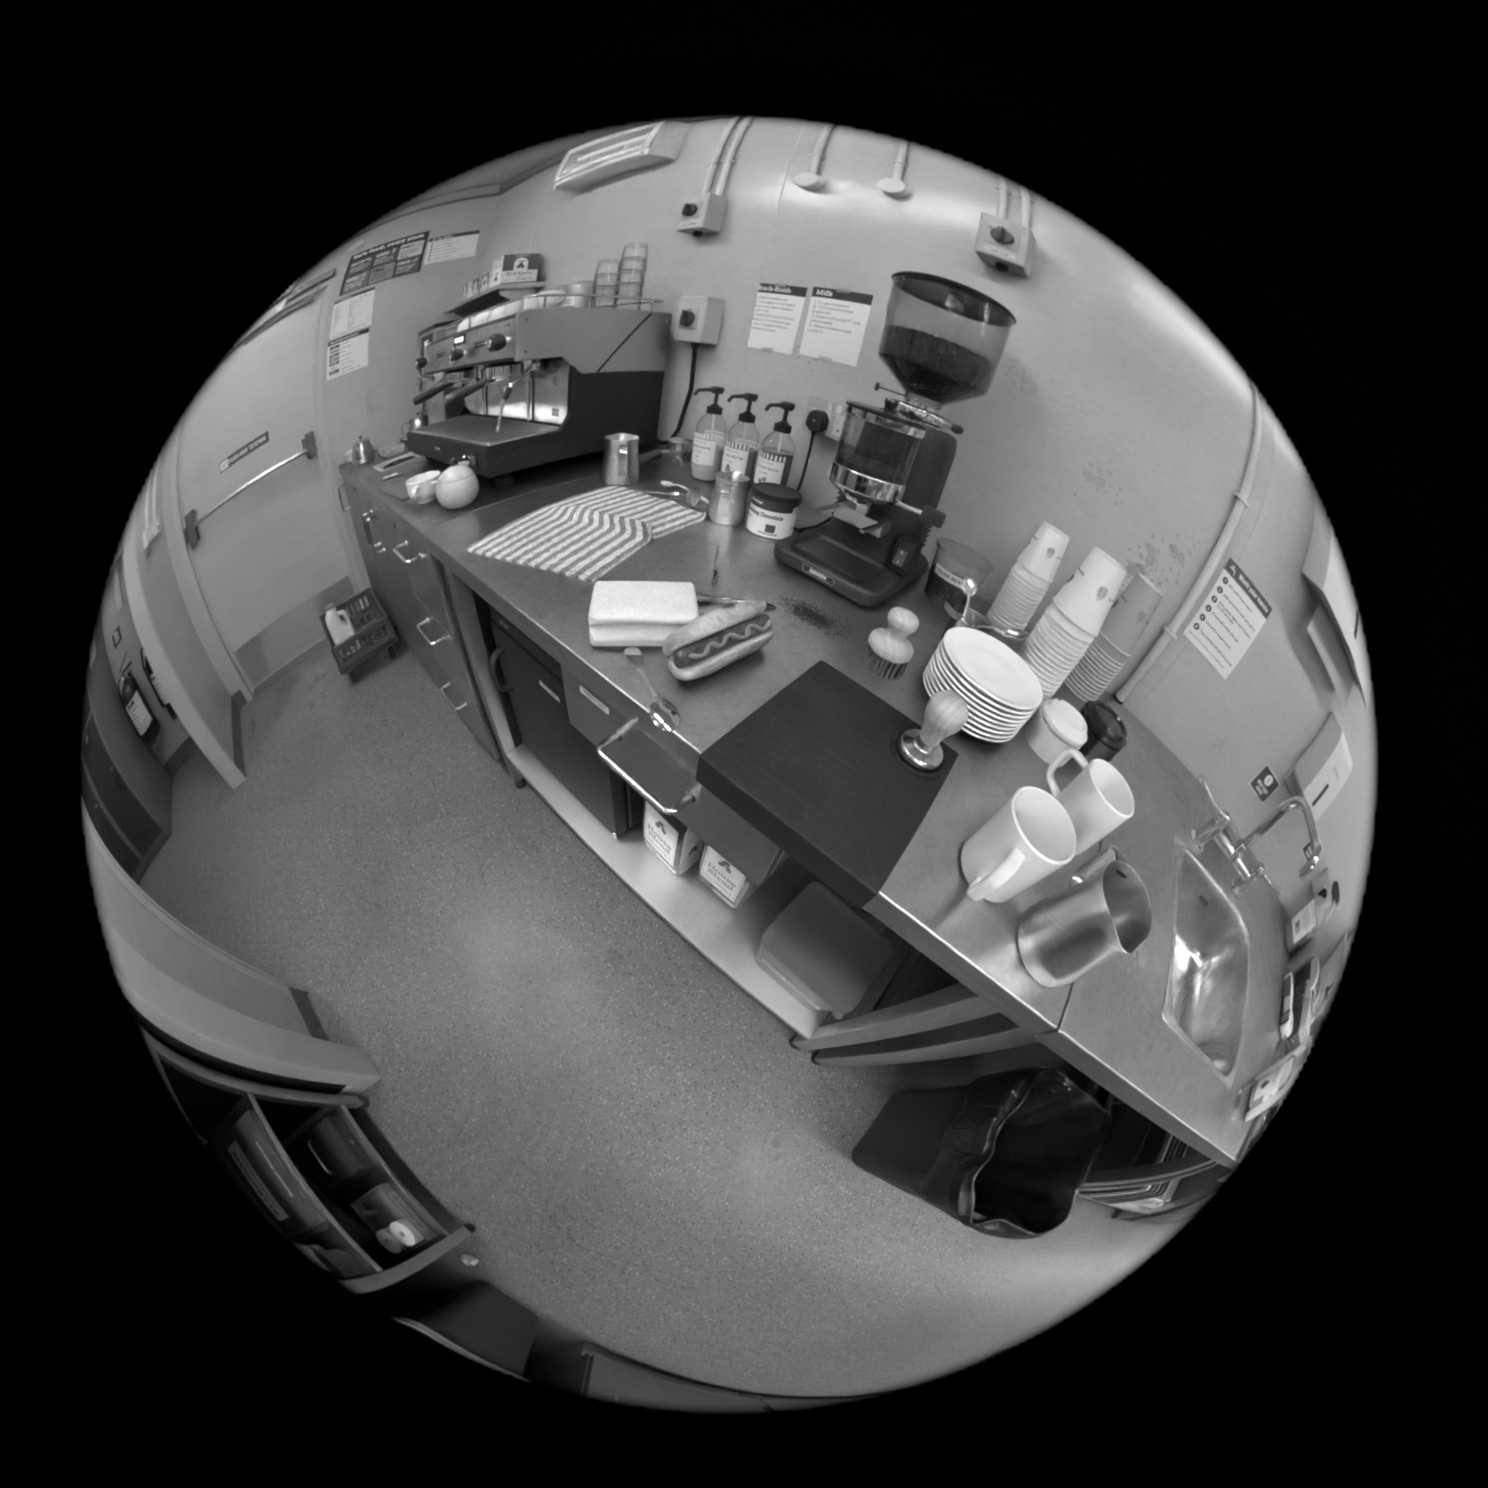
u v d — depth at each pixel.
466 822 1.271
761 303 0.653
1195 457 0.312
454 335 0.640
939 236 0.317
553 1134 0.786
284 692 1.428
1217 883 0.432
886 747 0.470
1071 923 0.292
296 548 1.246
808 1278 0.580
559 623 0.528
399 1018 0.862
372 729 1.411
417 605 1.037
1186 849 0.466
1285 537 0.204
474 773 1.385
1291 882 0.403
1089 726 0.514
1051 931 0.311
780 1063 0.997
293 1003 0.688
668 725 0.443
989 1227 0.353
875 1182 0.787
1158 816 0.502
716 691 0.490
